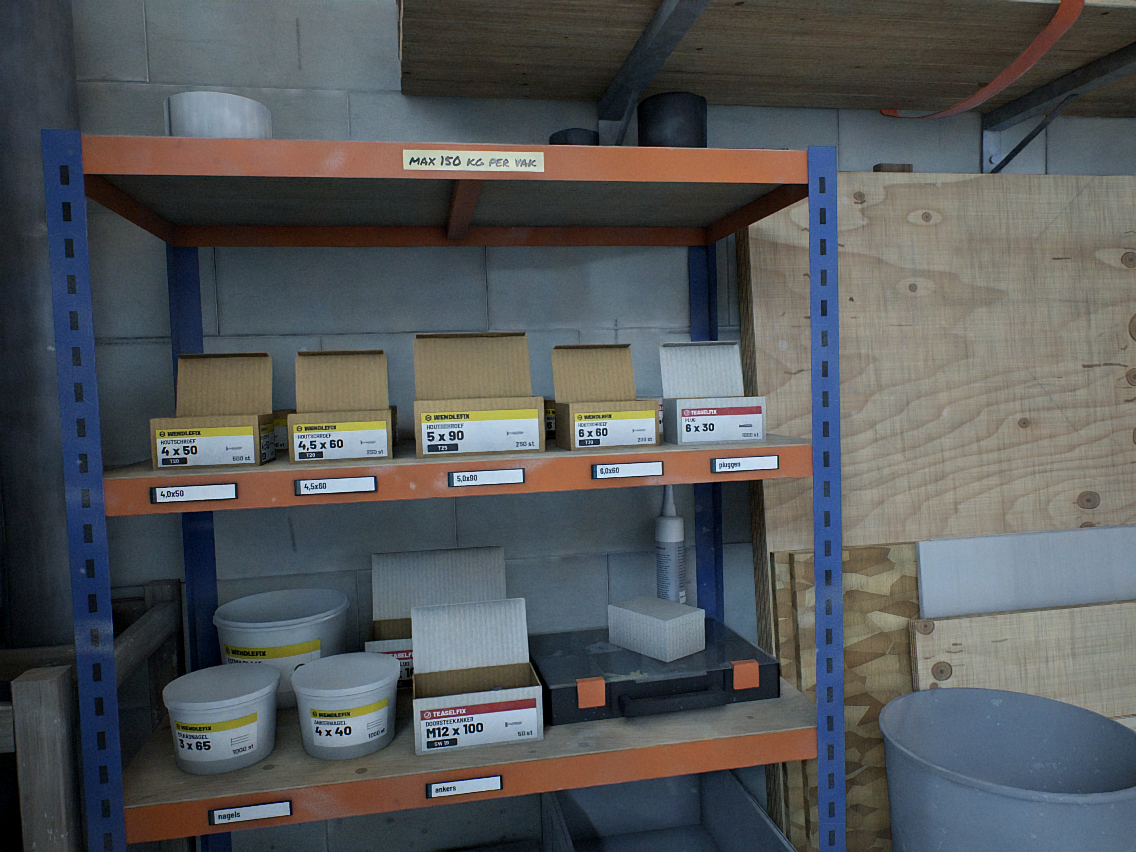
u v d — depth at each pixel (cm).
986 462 138.5
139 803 89.3
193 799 90.1
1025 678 129.1
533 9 103.6
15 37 106.5
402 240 134.0
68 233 84.6
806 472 101.3
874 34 114.7
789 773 127.8
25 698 85.0
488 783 95.2
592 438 102.2
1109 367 143.7
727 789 131.4
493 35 110.9
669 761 99.8
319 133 131.7
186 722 94.7
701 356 114.6
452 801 95.1
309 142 88.7
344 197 112.5
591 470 95.8
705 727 104.0
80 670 86.8
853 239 135.8
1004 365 139.9
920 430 136.5
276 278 131.5
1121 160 159.1
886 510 134.8
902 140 150.5
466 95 133.4
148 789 92.4
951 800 91.9
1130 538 135.9
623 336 142.6
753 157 98.1
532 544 141.4
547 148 93.5
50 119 109.2
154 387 129.0
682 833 142.0
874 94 139.4
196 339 129.2
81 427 85.7
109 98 125.8
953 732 115.3
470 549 133.5
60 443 110.6
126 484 87.0
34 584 109.7
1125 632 132.8
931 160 151.7
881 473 134.9
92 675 87.1
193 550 130.6
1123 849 87.2
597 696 105.9
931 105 146.2
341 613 119.6
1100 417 142.9
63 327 84.9
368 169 90.0
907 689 130.1
